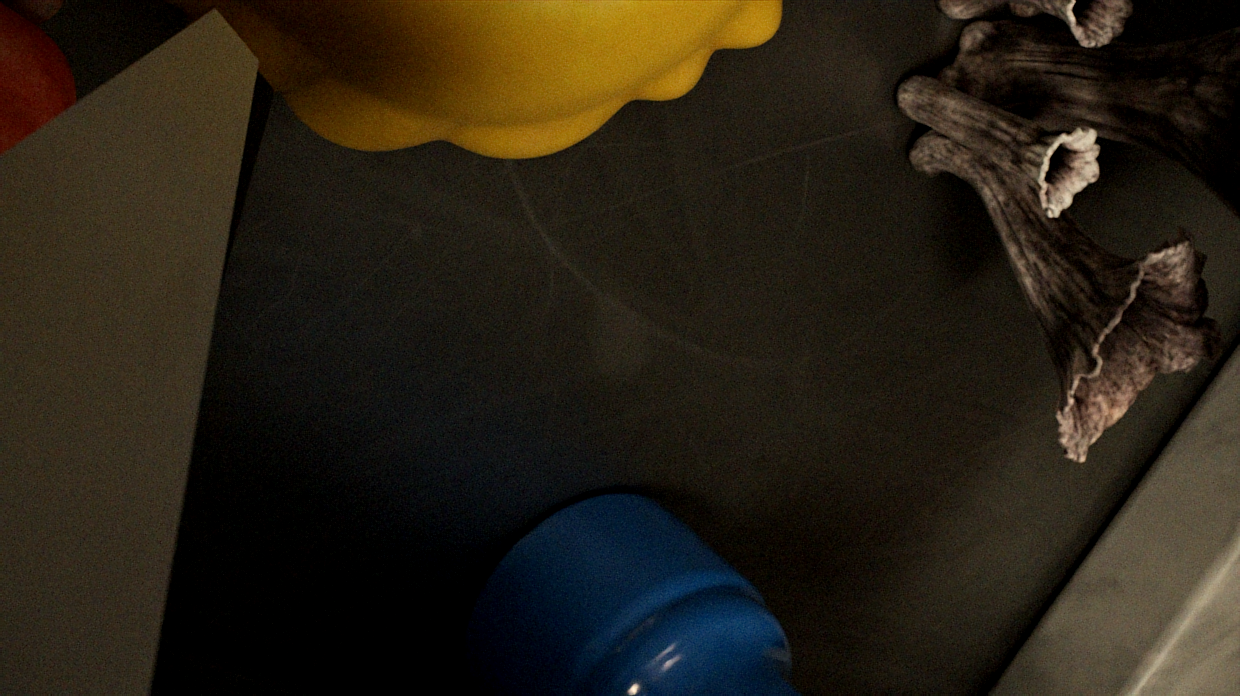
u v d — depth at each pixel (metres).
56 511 0.070
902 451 0.421
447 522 0.360
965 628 0.463
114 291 0.085
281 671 0.354
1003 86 0.368
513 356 0.351
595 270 0.352
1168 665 0.457
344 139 0.287
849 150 0.373
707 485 0.393
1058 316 0.346
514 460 0.362
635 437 0.376
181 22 0.289
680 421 0.381
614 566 0.359
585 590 0.357
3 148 0.239
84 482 0.073
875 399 0.409
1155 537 0.464
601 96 0.280
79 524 0.071
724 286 0.371
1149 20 0.403
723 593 0.359
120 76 0.100
